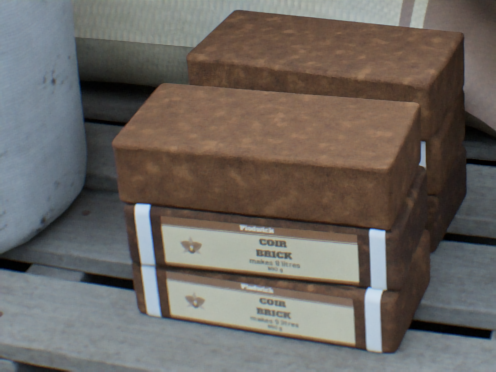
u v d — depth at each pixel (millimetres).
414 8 1241
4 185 1082
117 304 1058
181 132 988
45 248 1134
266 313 1004
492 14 1280
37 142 1097
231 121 1001
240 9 1271
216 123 999
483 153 1273
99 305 1057
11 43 1043
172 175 977
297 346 1002
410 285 1005
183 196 982
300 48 1109
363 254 965
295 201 960
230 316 1015
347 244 965
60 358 1005
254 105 1022
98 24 1314
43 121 1098
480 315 1036
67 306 1056
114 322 1036
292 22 1156
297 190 956
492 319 1034
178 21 1290
